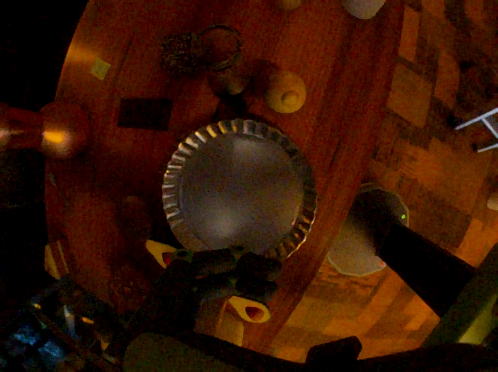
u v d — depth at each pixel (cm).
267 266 10.0
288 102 22.8
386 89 27.1
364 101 28.2
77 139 29.1
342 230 100.2
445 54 88.4
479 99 90.7
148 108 31.0
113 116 32.6
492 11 64.3
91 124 33.4
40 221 107.4
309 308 143.5
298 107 24.9
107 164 34.9
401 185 116.1
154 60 29.7
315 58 27.5
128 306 32.1
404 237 81.8
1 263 71.7
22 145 19.4
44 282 38.2
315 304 142.2
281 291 37.1
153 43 28.9
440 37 85.5
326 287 137.8
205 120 31.5
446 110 99.2
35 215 101.5
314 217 30.1
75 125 27.7
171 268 9.1
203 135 30.6
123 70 30.5
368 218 97.5
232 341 32.5
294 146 28.5
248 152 31.8
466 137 100.5
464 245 118.8
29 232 97.1
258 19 26.7
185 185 33.9
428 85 97.6
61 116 24.8
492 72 81.4
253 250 35.4
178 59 24.7
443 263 53.1
